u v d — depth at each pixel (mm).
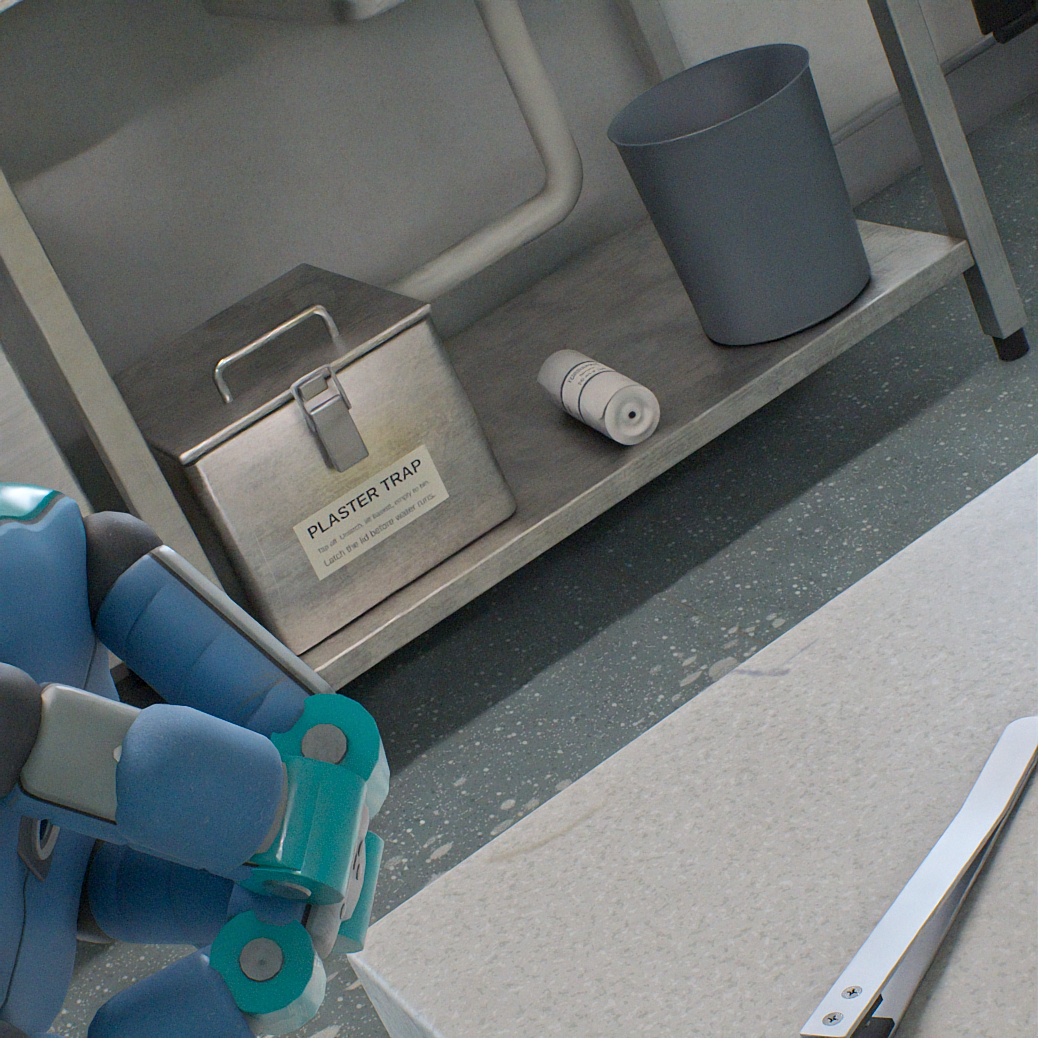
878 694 530
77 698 278
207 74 2602
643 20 2762
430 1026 492
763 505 2426
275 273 2690
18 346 2568
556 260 2856
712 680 2171
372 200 2727
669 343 2491
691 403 2338
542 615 2416
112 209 2584
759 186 2297
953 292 2685
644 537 2473
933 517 2263
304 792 289
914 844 478
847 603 570
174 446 2133
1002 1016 424
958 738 503
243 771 280
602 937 494
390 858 2132
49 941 318
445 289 2440
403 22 2697
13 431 2025
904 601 560
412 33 2705
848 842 487
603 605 2381
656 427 2323
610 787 542
